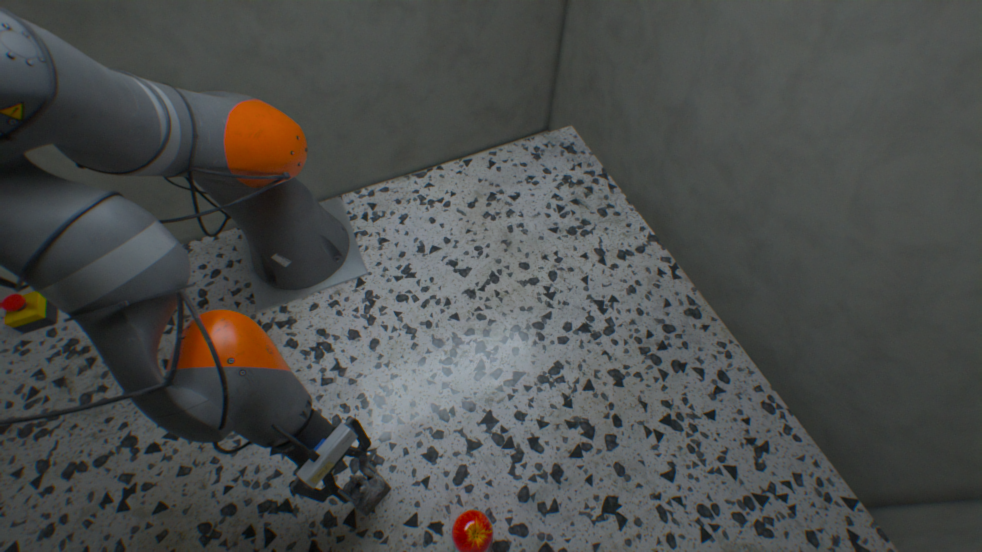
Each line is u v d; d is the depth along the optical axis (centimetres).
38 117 42.4
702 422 95.3
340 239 111.0
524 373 100.0
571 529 84.7
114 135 52.1
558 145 136.7
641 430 94.2
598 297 110.2
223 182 80.6
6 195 44.7
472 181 128.5
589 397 97.5
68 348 100.6
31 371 97.7
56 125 44.8
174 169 65.5
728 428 94.8
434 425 93.8
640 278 113.2
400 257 114.8
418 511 85.7
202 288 109.0
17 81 39.8
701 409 96.7
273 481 87.7
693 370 101.2
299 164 82.9
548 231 120.1
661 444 92.9
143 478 87.5
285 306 107.1
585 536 84.1
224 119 68.9
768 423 95.5
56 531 82.7
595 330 105.7
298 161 82.4
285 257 100.9
